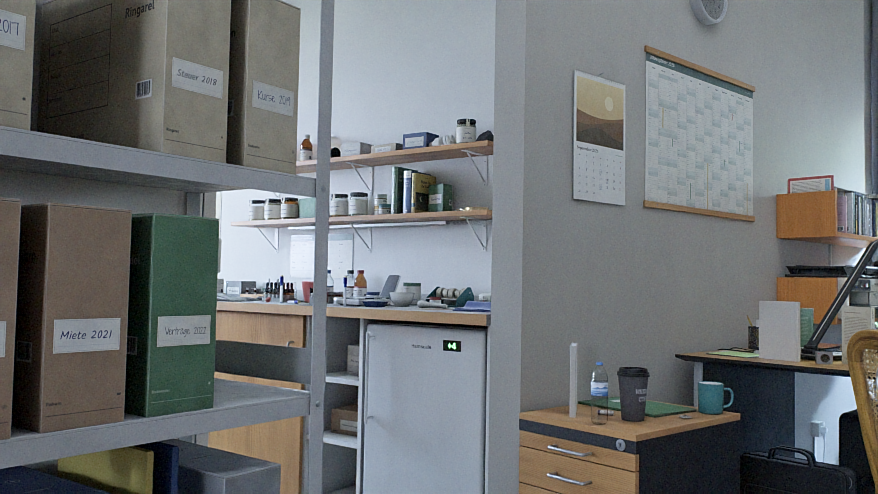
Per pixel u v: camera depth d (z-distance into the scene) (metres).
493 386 2.512
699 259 3.191
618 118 2.821
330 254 3.850
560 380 2.583
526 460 2.374
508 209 2.510
